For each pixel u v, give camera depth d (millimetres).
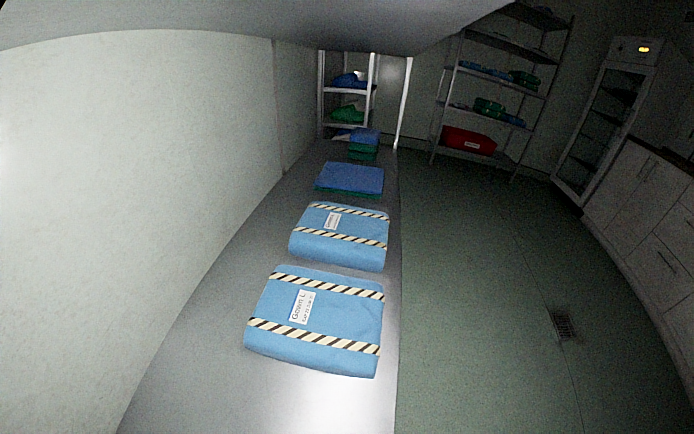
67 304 159
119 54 170
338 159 1114
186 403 272
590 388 433
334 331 373
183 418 249
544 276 886
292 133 970
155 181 325
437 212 1239
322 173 914
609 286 818
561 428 361
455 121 1816
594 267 945
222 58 400
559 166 1642
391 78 1668
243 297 475
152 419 227
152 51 224
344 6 240
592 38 860
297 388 338
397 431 439
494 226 1184
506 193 1561
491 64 1376
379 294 442
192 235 460
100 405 174
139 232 304
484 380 538
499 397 488
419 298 787
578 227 1299
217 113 456
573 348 576
